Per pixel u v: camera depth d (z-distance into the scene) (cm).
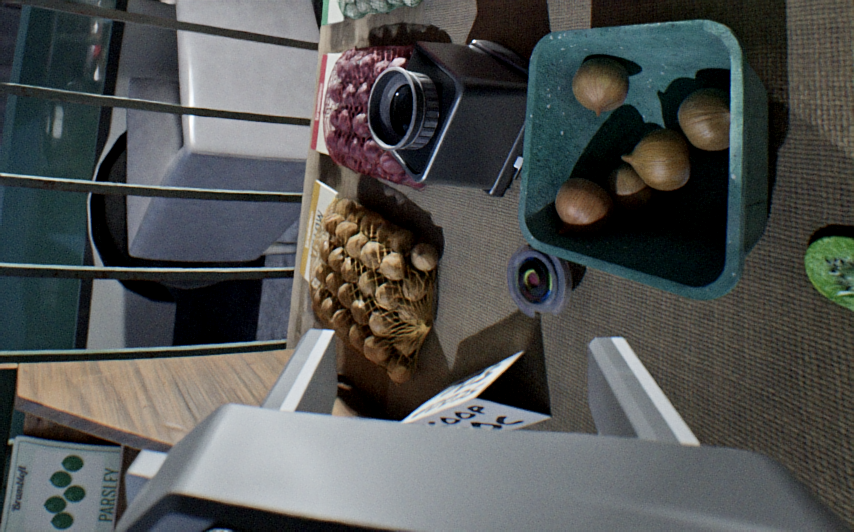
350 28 63.7
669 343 26.9
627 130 31.6
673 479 7.3
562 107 31.3
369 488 7.5
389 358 44.4
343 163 56.7
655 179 25.9
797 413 21.9
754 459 7.6
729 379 24.2
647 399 10.6
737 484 7.2
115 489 41.8
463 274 41.4
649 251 25.1
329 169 62.3
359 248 46.9
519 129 36.9
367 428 8.9
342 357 53.2
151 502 7.9
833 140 22.5
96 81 215.5
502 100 35.3
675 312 27.0
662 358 27.0
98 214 236.2
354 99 53.0
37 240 199.4
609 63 29.3
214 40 151.5
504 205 39.3
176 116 194.7
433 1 51.1
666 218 28.3
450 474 7.7
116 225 213.5
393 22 56.3
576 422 30.4
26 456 41.5
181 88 139.4
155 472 9.4
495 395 36.0
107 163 240.2
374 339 43.0
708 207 26.5
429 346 42.8
